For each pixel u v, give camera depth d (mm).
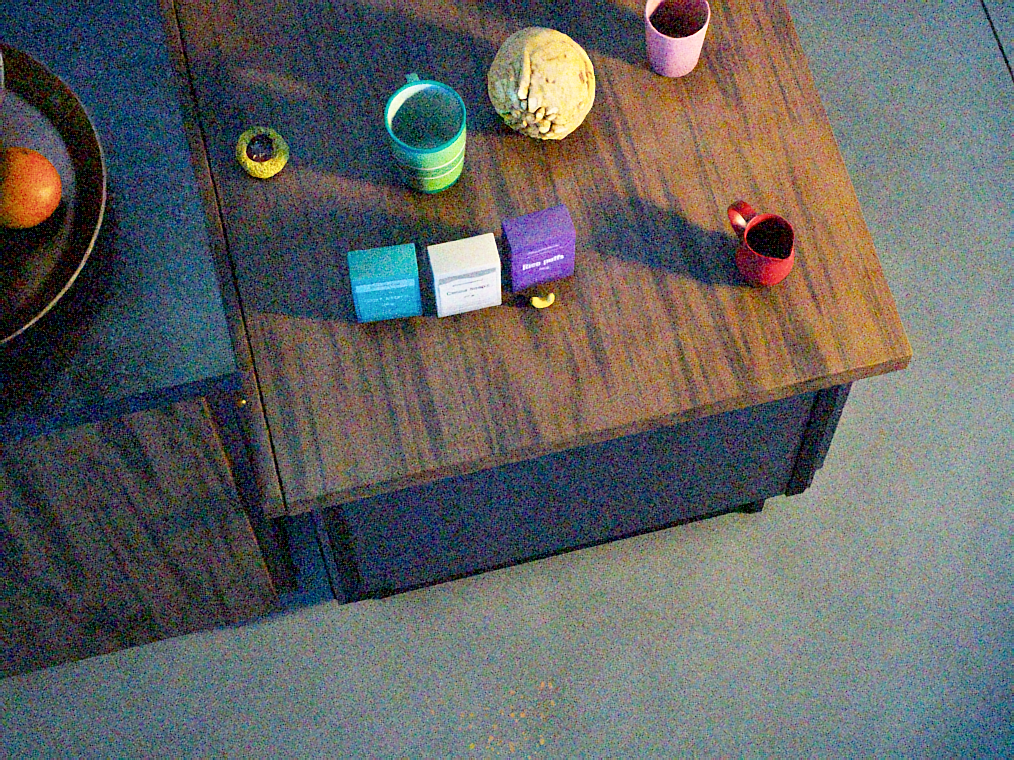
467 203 2321
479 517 2443
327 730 2643
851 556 2729
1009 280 2887
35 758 2632
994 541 2735
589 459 2357
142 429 1992
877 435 2796
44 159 1841
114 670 2677
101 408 1855
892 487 2766
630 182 2329
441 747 2633
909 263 2898
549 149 2347
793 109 2365
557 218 2194
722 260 2290
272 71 2392
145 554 2297
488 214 2315
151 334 1875
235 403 2053
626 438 2326
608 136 2353
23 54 1910
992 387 2823
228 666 2677
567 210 2198
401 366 2242
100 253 1908
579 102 2285
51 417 1846
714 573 2721
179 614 2508
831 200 2318
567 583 2718
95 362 1864
